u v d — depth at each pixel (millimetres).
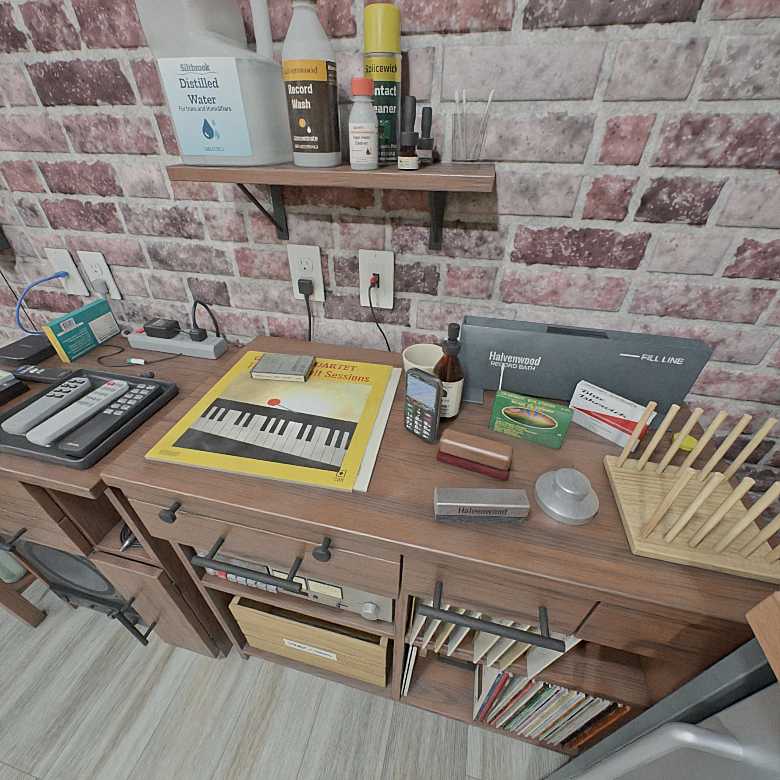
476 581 451
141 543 668
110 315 890
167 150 679
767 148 487
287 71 458
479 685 824
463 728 879
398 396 661
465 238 643
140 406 654
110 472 515
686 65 463
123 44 601
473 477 510
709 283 598
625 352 571
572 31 473
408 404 551
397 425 597
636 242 585
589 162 546
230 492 488
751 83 458
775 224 531
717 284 596
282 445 552
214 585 728
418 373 508
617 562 411
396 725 883
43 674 963
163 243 801
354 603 654
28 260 927
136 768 823
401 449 553
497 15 478
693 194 534
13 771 819
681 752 361
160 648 1012
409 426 573
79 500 684
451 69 520
